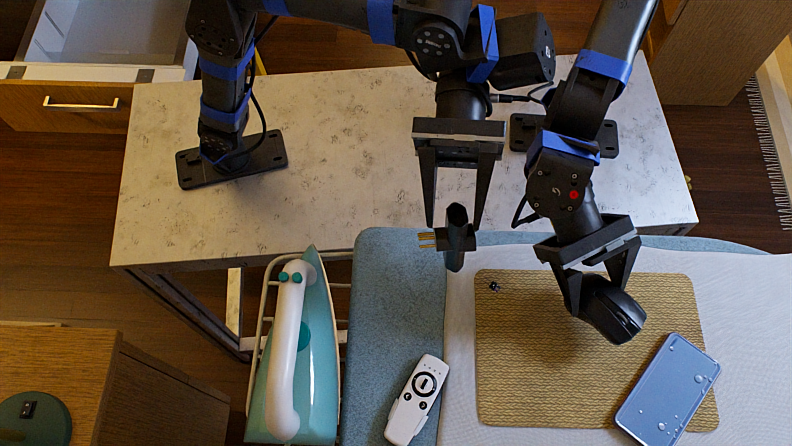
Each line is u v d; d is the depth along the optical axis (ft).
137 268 3.070
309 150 3.298
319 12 1.932
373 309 2.595
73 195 6.128
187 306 3.779
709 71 6.006
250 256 3.038
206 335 4.391
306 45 6.949
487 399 2.416
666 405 2.364
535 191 1.954
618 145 3.252
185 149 3.273
